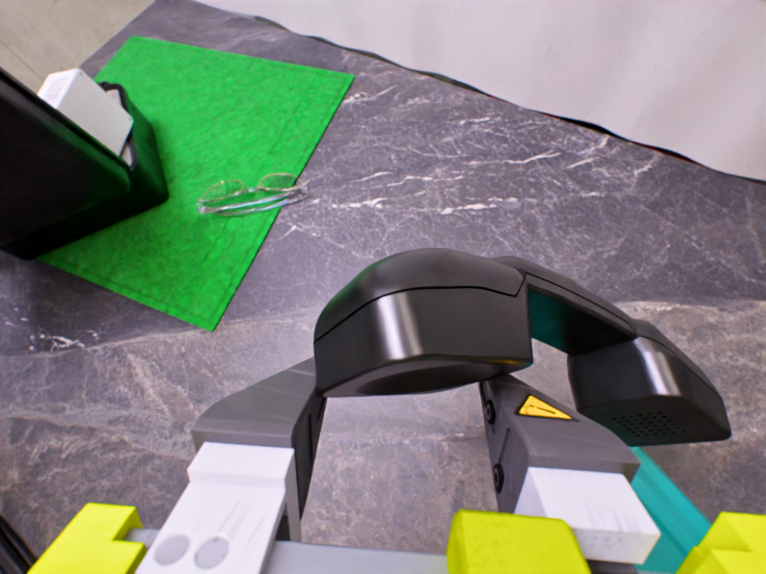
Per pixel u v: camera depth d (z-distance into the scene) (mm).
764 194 391
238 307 416
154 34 639
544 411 104
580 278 380
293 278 421
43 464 374
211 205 472
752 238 375
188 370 394
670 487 274
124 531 85
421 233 424
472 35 444
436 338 86
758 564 69
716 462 306
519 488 91
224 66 576
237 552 70
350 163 476
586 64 397
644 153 428
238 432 87
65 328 433
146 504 348
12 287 466
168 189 492
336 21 533
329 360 105
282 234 446
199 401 380
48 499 361
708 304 355
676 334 348
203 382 387
